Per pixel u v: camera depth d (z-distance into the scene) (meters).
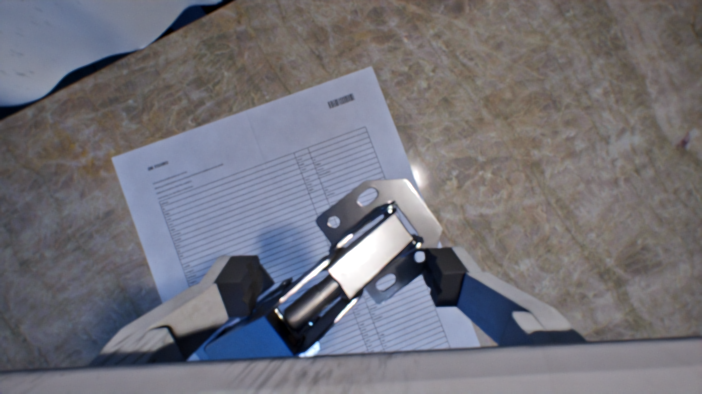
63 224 0.285
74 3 0.228
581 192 0.307
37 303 0.280
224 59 0.299
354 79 0.303
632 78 0.315
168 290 0.285
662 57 0.318
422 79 0.306
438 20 0.310
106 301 0.283
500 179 0.304
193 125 0.294
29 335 0.278
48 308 0.280
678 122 0.315
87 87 0.292
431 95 0.306
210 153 0.293
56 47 0.262
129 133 0.292
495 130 0.307
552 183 0.306
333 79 0.302
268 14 0.303
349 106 0.301
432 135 0.304
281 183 0.295
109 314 0.282
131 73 0.295
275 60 0.301
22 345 0.278
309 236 0.293
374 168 0.299
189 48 0.298
